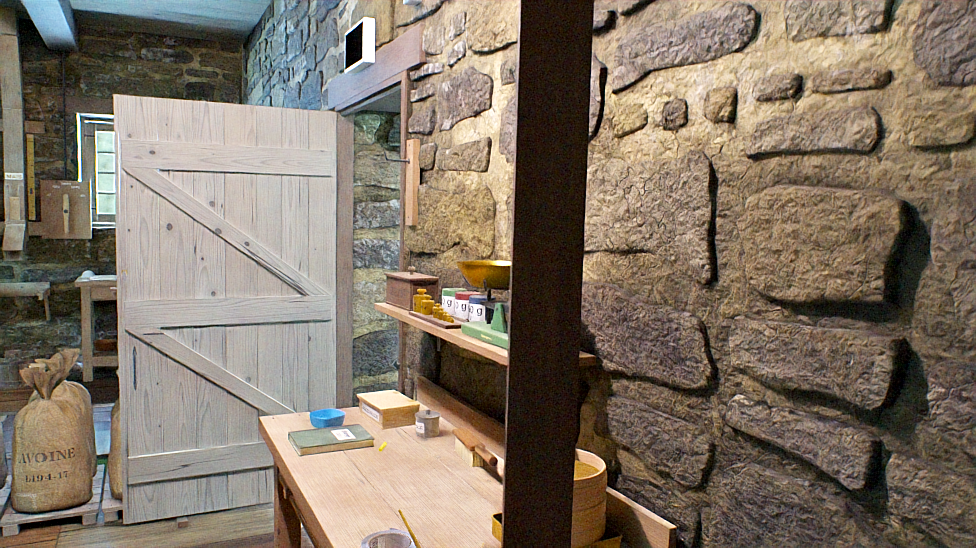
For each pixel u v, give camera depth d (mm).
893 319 1012
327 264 3726
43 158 6302
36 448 3298
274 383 3651
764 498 1190
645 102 1464
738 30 1223
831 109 1075
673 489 1418
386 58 2938
